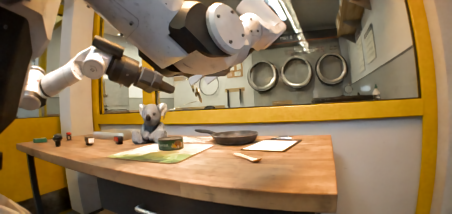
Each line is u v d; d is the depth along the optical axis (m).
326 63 4.611
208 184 0.453
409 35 1.088
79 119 1.709
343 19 2.597
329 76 4.591
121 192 0.628
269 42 0.484
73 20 1.650
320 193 0.358
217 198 0.442
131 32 0.255
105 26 3.908
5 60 0.225
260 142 0.908
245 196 0.416
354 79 3.816
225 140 0.893
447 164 0.709
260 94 5.264
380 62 1.876
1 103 0.227
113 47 0.590
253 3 0.503
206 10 0.291
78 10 1.689
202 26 0.279
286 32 5.003
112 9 0.230
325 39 4.632
